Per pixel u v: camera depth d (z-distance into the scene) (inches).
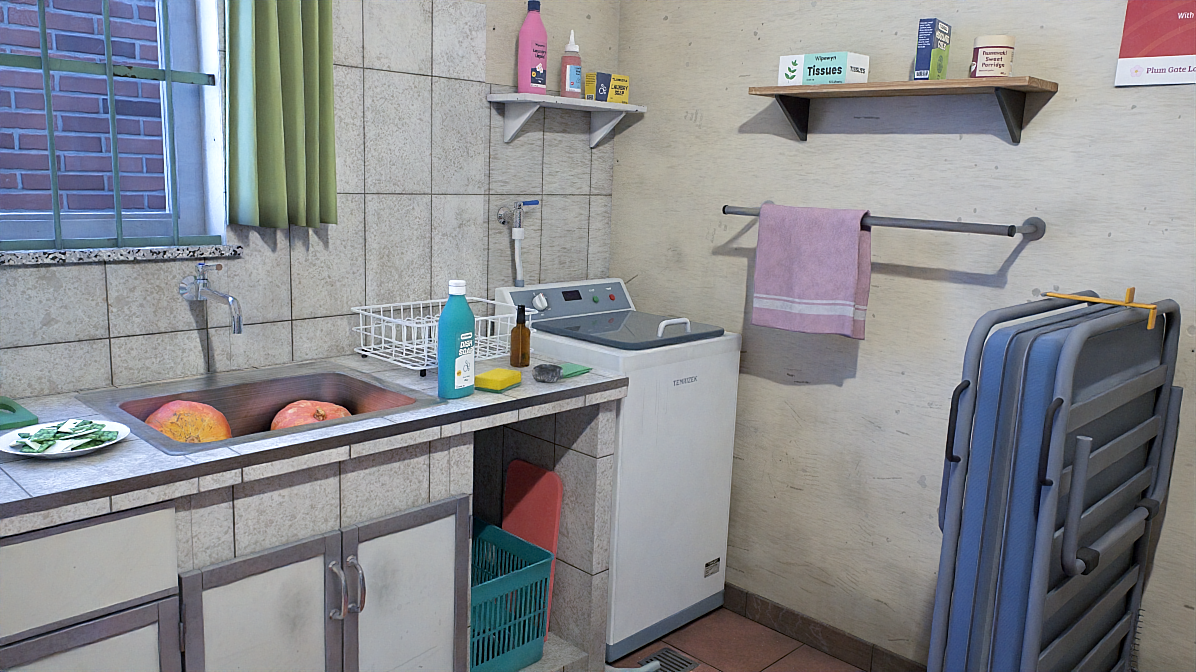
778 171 97.46
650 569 96.22
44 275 71.00
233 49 77.22
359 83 87.33
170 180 77.24
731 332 103.96
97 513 53.86
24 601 52.37
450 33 93.71
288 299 85.57
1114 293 76.20
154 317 77.26
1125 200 74.95
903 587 92.31
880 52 88.19
